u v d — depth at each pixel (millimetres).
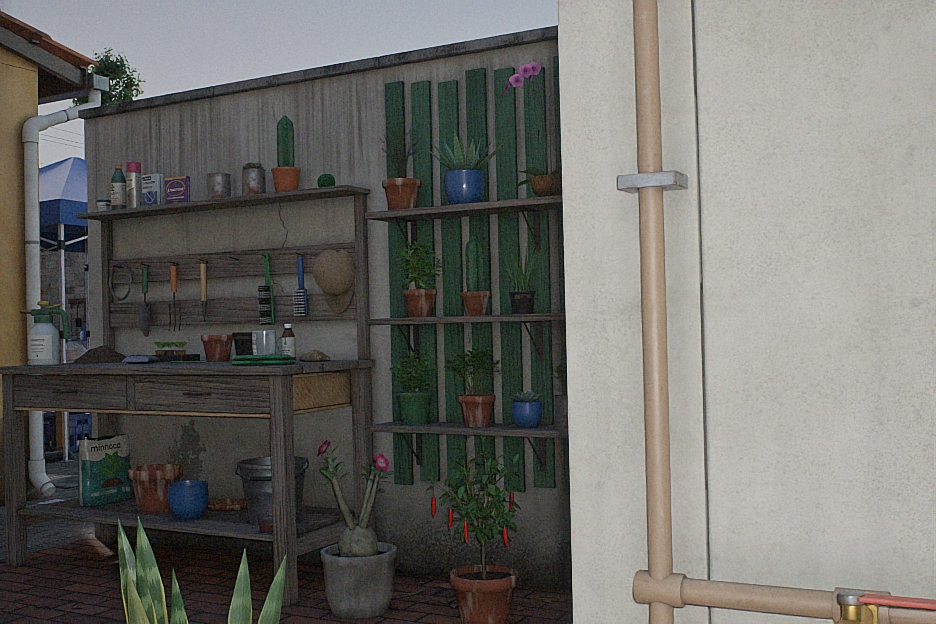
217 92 4324
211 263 4340
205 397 3646
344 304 3996
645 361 991
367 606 3301
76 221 7659
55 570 4061
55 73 6018
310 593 3634
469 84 3757
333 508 4022
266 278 4163
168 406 3732
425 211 3628
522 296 3503
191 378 3678
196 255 4381
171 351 4341
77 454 8000
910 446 913
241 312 4262
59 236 7558
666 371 988
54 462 7526
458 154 3586
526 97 3647
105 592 3701
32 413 5765
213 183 4194
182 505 3814
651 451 985
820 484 950
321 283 3940
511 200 3466
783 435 966
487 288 3723
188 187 4326
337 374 3880
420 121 3857
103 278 4637
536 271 3630
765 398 974
